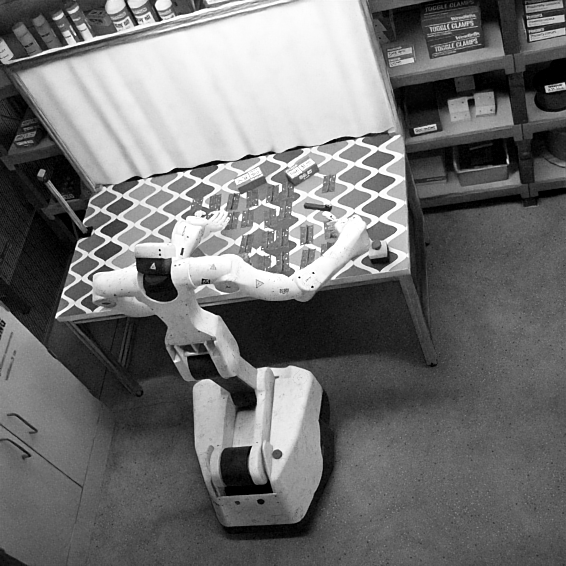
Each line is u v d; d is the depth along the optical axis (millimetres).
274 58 3178
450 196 3926
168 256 2566
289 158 3551
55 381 3452
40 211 4242
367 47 3132
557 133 3654
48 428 3352
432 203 3970
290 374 3307
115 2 3297
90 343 3559
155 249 2560
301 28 3072
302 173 3400
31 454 3210
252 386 3183
